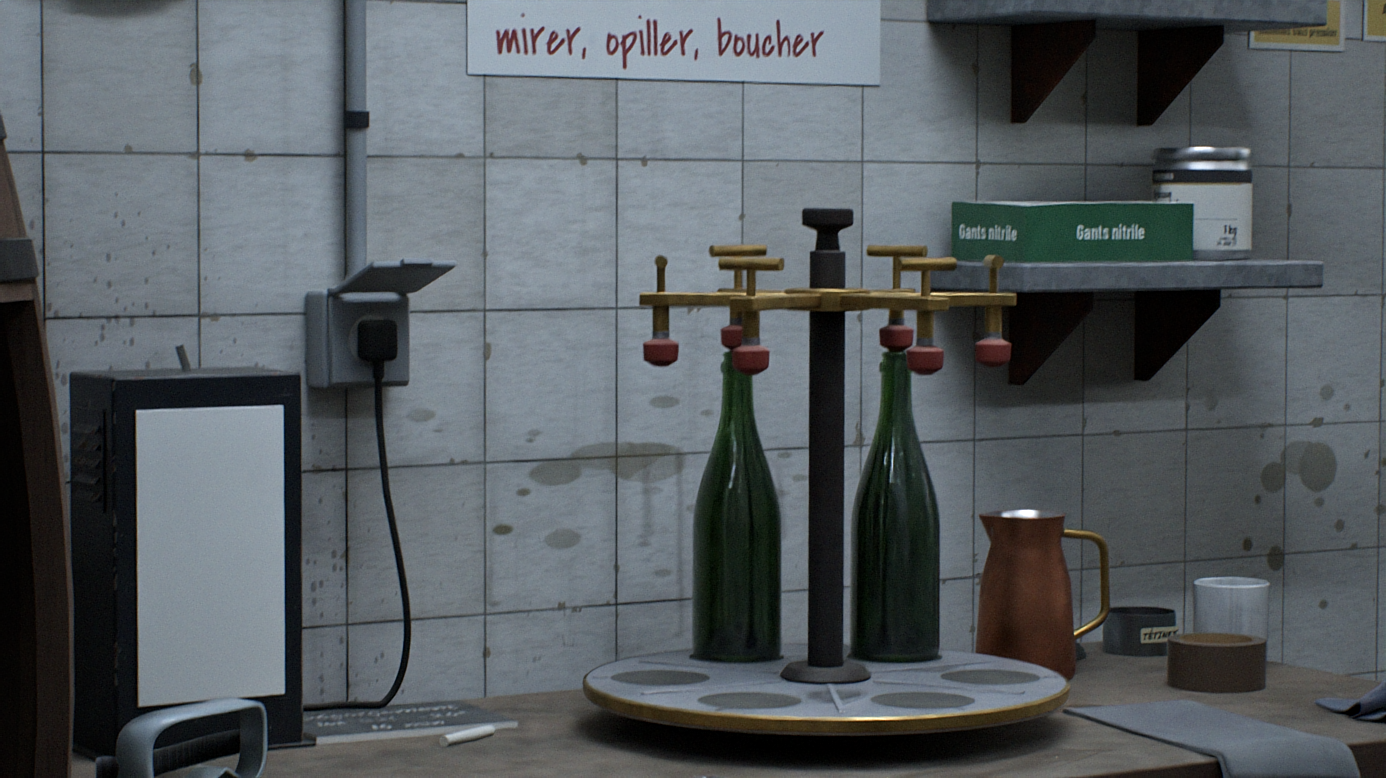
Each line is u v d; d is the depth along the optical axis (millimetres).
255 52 2948
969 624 3430
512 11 3089
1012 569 3176
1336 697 3088
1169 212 3363
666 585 3220
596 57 3142
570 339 3145
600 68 3145
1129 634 3366
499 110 3089
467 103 3070
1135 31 3510
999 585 3180
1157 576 3569
